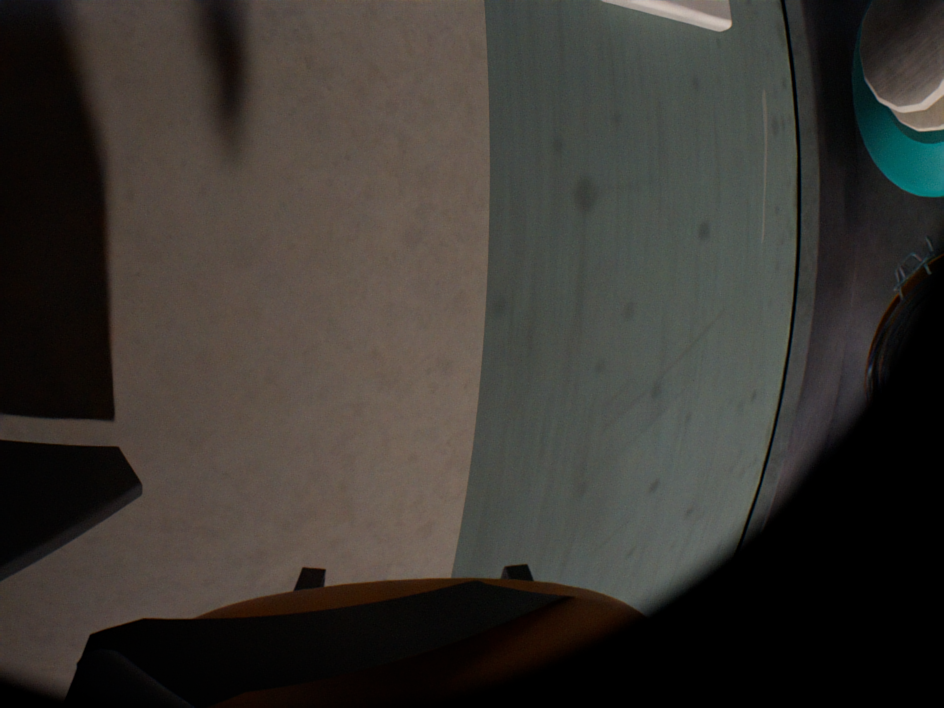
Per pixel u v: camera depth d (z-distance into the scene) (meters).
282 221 0.140
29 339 0.114
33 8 0.134
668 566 0.148
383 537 0.123
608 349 0.163
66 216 0.125
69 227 0.124
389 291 0.144
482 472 0.137
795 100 0.245
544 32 0.183
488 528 0.132
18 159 0.124
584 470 0.148
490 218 0.159
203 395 0.123
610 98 0.188
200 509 0.113
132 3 0.142
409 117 0.159
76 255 0.123
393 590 0.055
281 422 0.126
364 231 0.147
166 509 0.111
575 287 0.164
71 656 0.086
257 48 0.150
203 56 0.145
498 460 0.140
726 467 0.172
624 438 0.156
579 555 0.138
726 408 0.178
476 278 0.154
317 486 0.123
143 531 0.107
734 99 0.219
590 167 0.177
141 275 0.126
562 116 0.178
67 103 0.131
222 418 0.122
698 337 0.180
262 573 0.111
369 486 0.127
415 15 0.168
